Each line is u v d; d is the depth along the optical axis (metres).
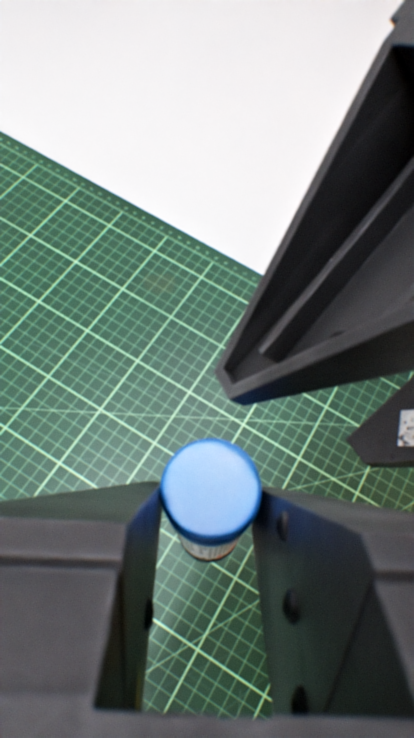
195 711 0.297
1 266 0.414
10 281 0.409
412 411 0.139
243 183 0.484
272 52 0.574
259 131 0.517
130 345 0.395
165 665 0.305
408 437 0.137
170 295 0.418
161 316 0.409
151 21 0.576
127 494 0.092
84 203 0.451
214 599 0.324
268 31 0.590
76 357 0.386
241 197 0.476
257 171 0.492
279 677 0.094
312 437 0.377
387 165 0.095
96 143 0.487
